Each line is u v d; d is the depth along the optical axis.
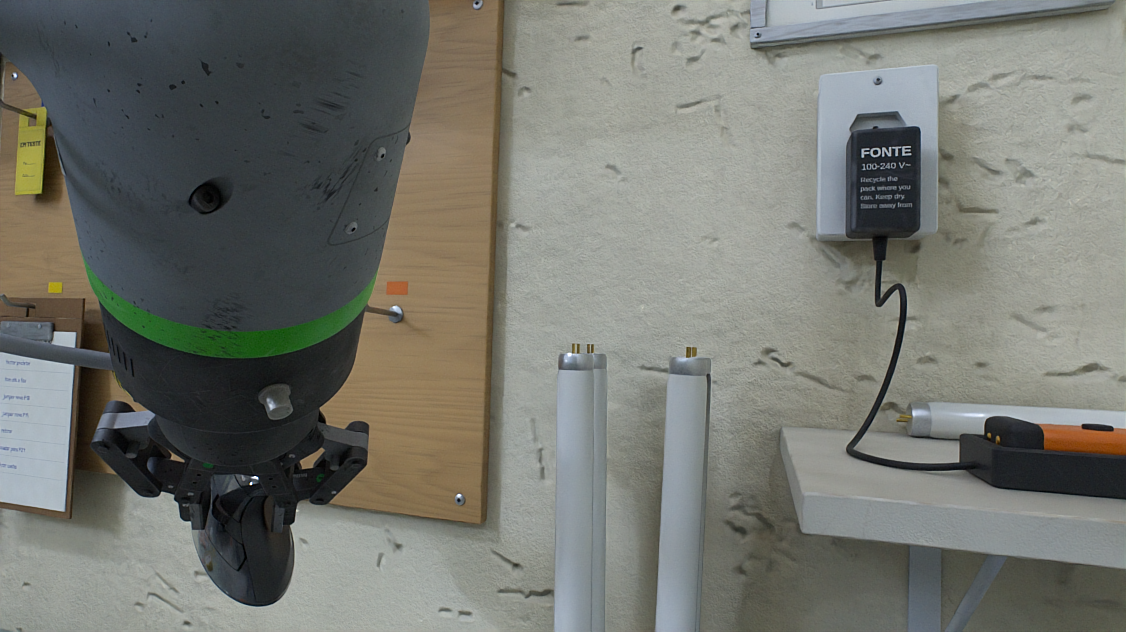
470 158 0.568
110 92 0.151
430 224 0.578
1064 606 0.430
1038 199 0.445
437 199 0.577
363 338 0.595
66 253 0.726
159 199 0.170
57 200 0.734
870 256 0.477
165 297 0.196
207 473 0.332
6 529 0.760
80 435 0.706
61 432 0.678
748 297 0.504
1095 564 0.233
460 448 0.559
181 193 0.169
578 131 0.554
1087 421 0.408
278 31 0.144
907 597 0.460
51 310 0.694
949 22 0.460
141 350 0.222
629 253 0.536
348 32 0.153
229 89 0.149
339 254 0.208
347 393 0.598
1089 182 0.436
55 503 0.675
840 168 0.453
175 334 0.208
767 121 0.505
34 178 0.724
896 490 0.271
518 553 0.555
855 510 0.258
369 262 0.231
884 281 0.474
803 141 0.496
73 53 0.150
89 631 0.710
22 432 0.697
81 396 0.708
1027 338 0.443
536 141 0.566
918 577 0.455
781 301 0.496
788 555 0.486
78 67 0.151
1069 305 0.437
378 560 0.598
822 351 0.485
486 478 0.560
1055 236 0.441
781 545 0.488
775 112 0.503
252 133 0.159
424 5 0.176
